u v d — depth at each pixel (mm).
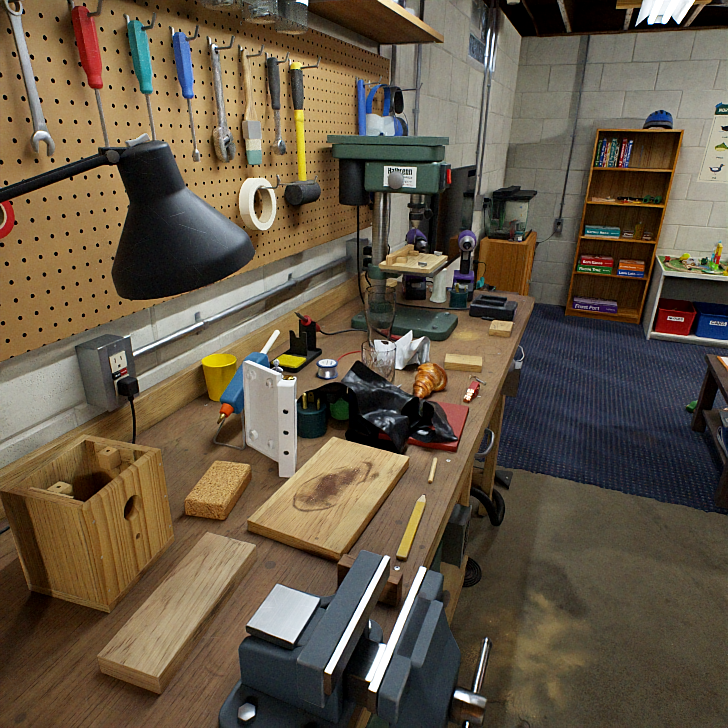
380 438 1007
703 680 1540
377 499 807
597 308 4637
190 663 572
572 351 3931
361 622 486
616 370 3616
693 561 1978
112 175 851
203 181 1053
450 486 872
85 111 788
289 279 1476
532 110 4539
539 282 5031
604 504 2281
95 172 821
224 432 1019
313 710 504
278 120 1210
